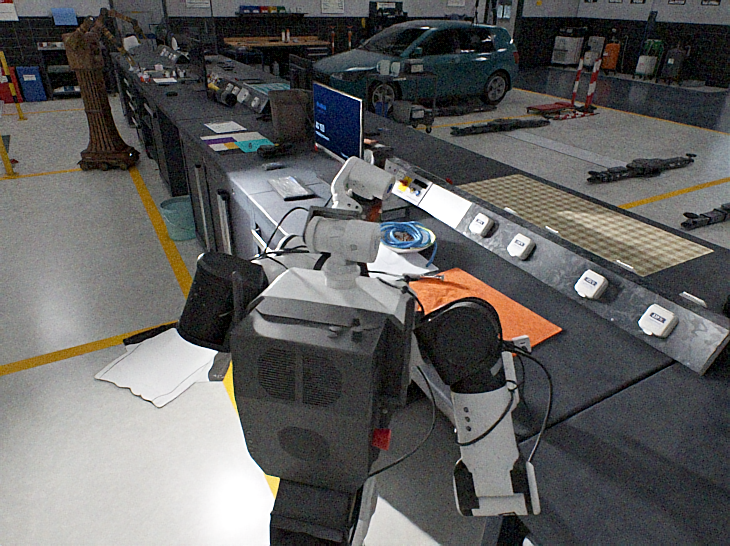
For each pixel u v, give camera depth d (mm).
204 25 10275
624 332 1409
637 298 1426
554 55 15229
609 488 957
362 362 631
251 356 666
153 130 5074
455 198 2070
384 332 716
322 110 2444
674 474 988
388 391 773
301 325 689
